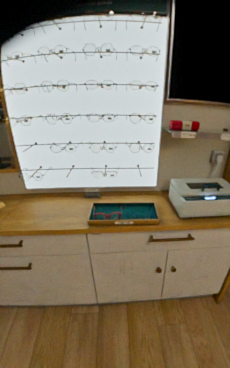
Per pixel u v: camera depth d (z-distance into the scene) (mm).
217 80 939
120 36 789
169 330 1243
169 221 986
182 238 998
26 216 982
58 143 959
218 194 1009
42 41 754
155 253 1089
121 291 1241
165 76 944
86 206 1088
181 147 1160
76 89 894
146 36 798
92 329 1230
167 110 1039
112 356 1093
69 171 1115
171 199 1134
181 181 1107
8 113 905
